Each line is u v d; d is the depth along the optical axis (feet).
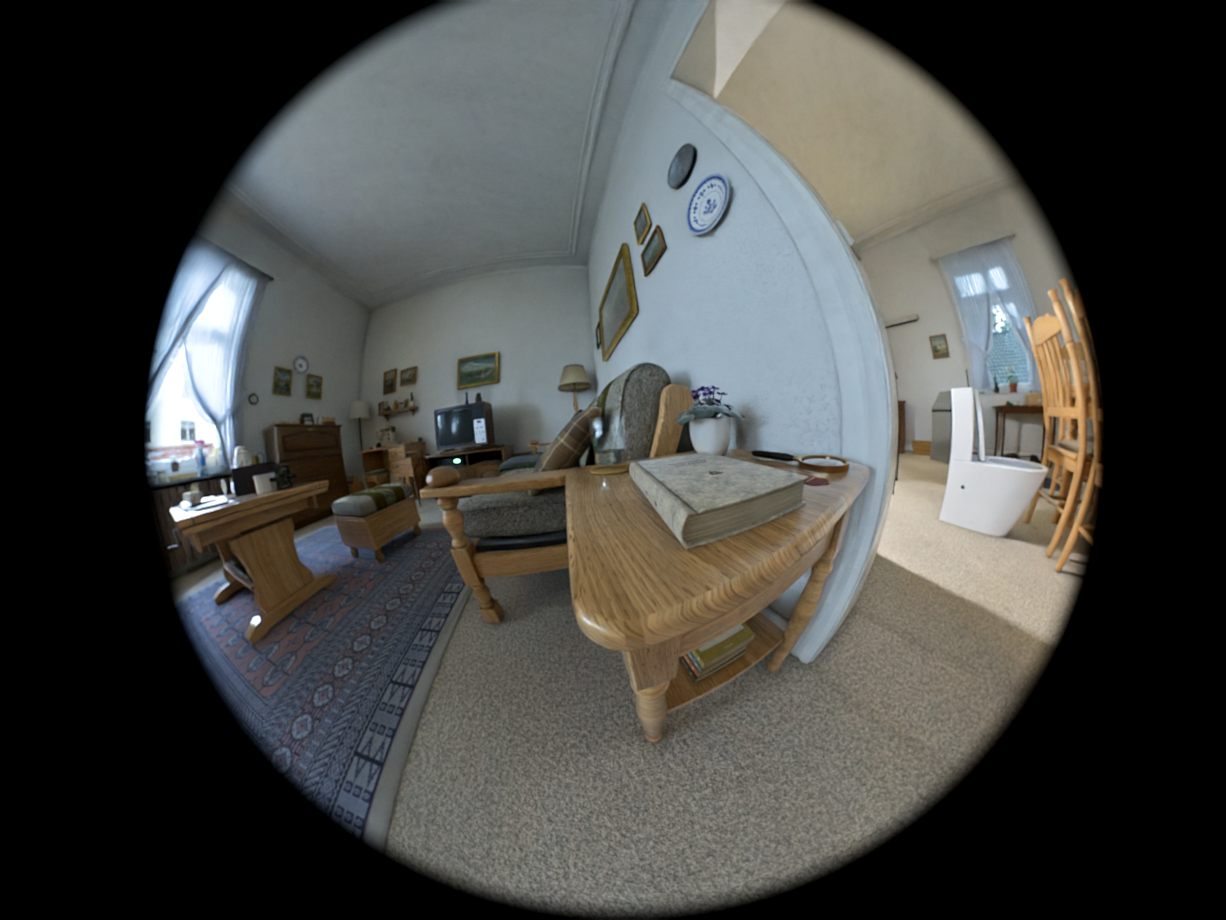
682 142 0.899
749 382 1.551
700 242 1.564
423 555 2.499
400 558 2.181
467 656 0.994
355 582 1.129
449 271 5.869
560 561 1.869
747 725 0.420
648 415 2.222
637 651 0.307
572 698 0.820
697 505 0.431
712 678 0.671
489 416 7.061
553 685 0.924
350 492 4.136
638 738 0.492
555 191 3.783
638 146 1.645
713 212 1.195
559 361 8.802
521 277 7.841
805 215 0.514
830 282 0.610
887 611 0.596
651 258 2.571
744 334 1.475
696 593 0.270
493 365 7.851
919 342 2.756
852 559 0.656
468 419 6.445
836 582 0.721
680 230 1.776
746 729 0.393
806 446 1.094
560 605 1.995
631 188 2.536
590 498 0.826
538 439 8.750
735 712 0.550
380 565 1.774
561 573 2.671
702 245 1.557
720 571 0.311
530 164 2.438
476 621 1.487
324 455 2.785
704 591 0.271
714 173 0.854
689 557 0.376
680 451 2.887
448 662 0.842
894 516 1.692
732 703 0.630
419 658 0.719
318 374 2.597
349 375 4.486
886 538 1.424
